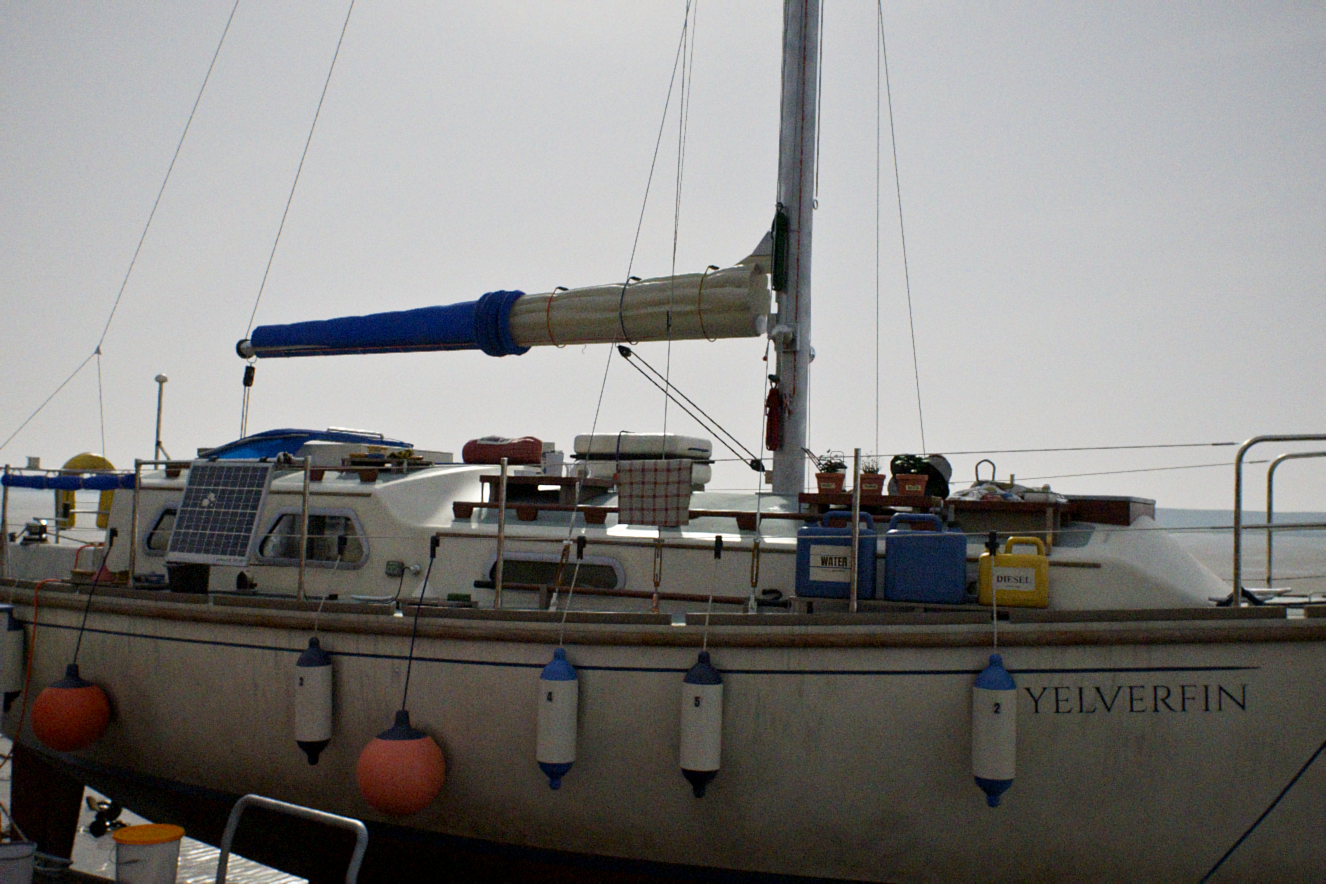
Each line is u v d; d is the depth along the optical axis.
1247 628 4.405
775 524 5.303
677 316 6.238
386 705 5.274
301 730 5.270
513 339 6.759
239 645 5.655
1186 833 4.577
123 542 6.841
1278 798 4.090
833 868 4.850
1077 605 4.721
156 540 6.728
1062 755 4.532
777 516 5.235
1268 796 4.506
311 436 7.000
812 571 4.758
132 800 6.677
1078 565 4.745
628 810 4.953
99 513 9.363
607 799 4.962
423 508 6.020
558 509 5.655
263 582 6.260
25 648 6.567
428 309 7.042
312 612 5.445
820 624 4.634
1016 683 4.506
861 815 4.719
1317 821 4.521
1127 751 4.505
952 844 4.705
